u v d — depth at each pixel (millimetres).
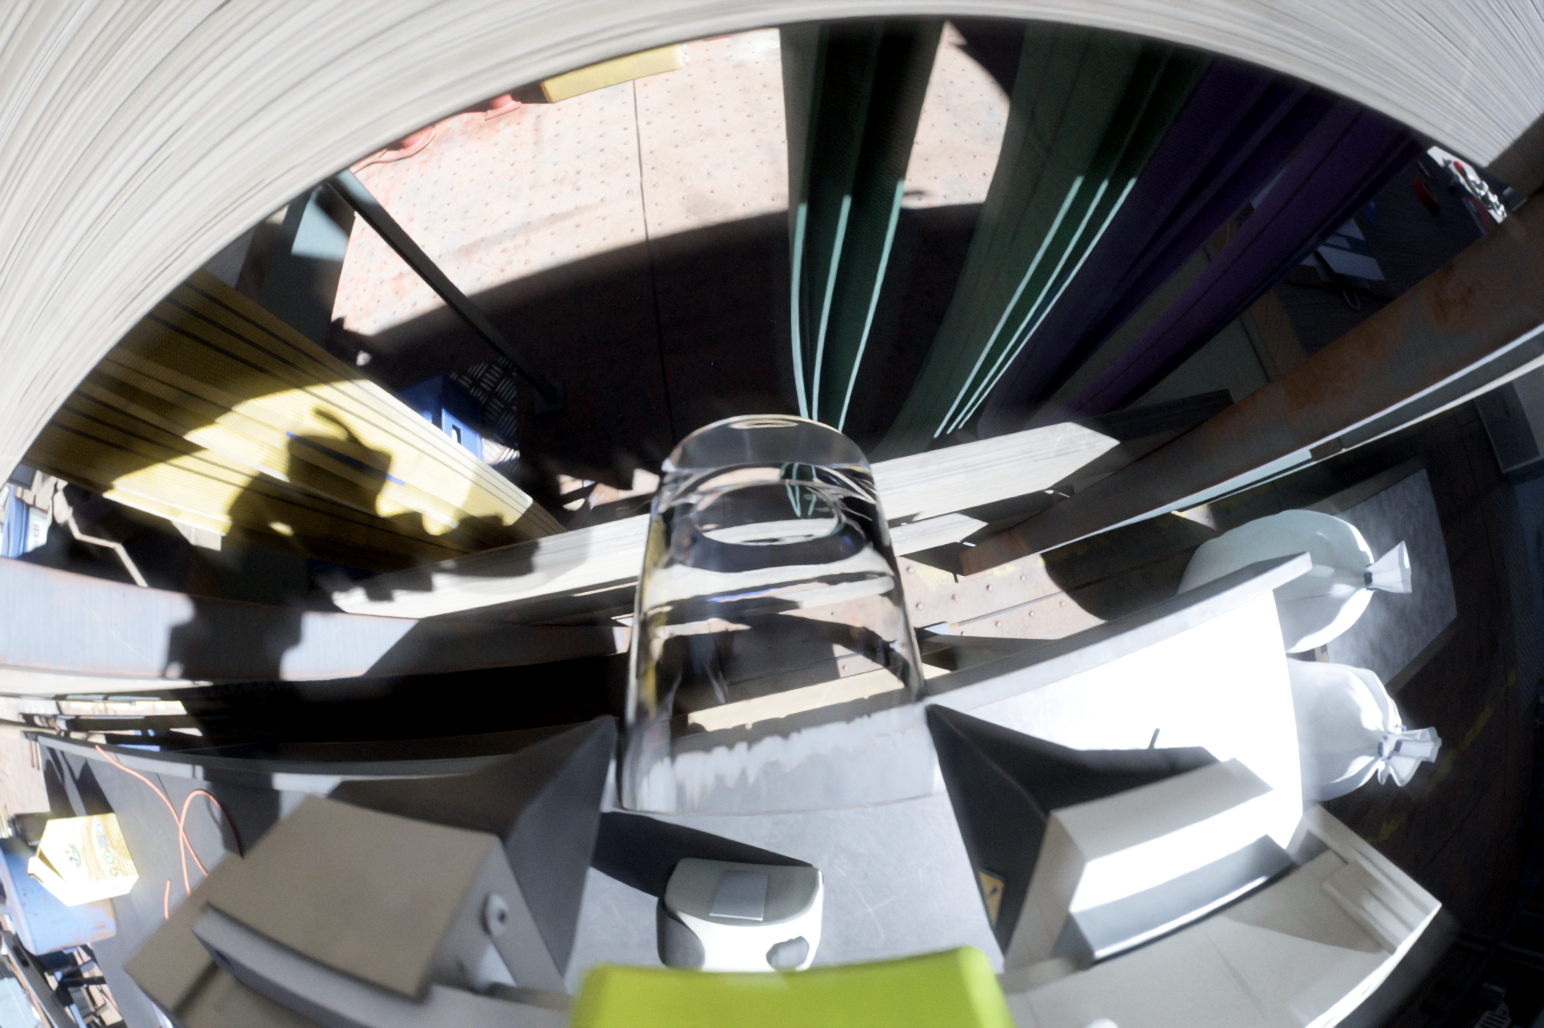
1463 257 112
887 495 349
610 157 1386
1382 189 164
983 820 86
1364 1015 632
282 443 192
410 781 69
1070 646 238
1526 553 1008
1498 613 974
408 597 333
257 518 251
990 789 84
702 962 169
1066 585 1076
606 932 228
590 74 1410
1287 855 51
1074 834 58
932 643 930
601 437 1168
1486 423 1124
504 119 1470
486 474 379
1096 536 1100
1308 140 134
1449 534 1065
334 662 299
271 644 242
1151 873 54
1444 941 613
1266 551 803
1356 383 204
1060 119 150
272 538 290
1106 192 173
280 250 403
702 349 1216
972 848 90
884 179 151
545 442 1168
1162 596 1063
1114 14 51
